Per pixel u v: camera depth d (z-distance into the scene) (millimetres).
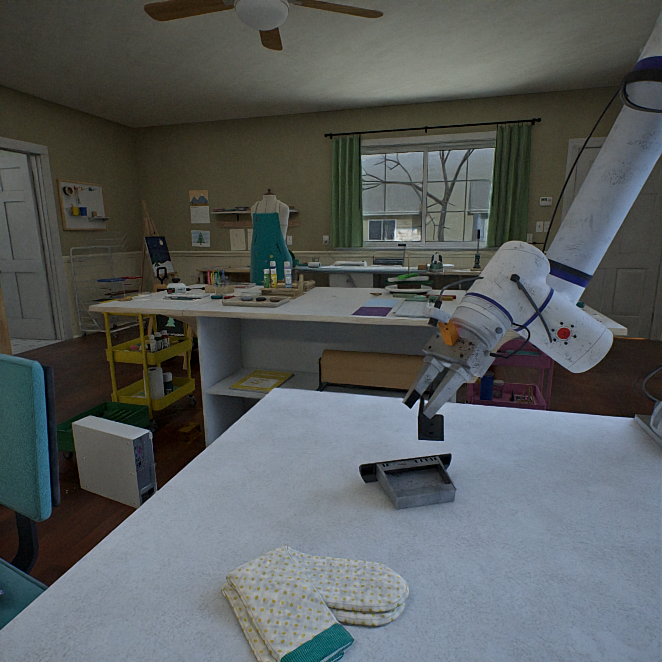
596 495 765
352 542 655
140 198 6163
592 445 942
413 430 1022
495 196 4834
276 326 2275
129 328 5676
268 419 1091
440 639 498
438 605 543
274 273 2271
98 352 4532
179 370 3905
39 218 4820
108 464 1970
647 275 4702
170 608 543
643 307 4773
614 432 1002
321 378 1931
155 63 3734
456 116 4883
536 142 4727
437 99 4838
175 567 610
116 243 5445
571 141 4627
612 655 477
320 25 3080
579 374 3683
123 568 609
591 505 737
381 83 4297
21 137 4457
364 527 688
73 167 5074
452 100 4862
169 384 2791
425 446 946
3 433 921
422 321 1648
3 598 902
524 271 777
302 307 1947
